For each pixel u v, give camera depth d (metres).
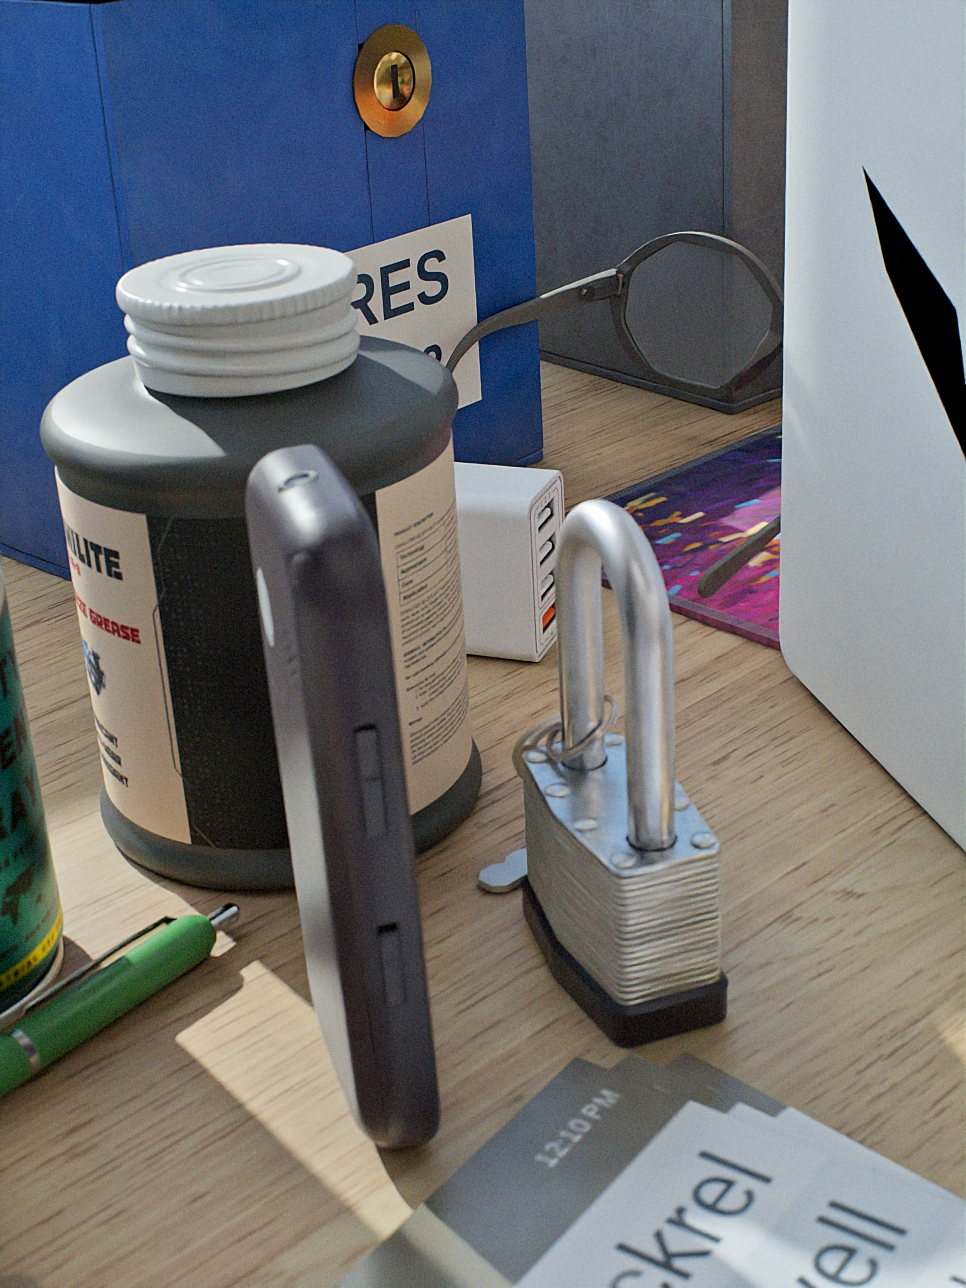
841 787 0.450
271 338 0.391
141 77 0.493
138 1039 0.377
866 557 0.441
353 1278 0.307
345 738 0.298
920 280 0.393
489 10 0.581
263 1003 0.386
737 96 0.640
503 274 0.616
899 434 0.414
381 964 0.315
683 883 0.356
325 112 0.543
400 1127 0.329
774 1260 0.306
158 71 0.496
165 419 0.393
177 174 0.509
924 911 0.402
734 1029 0.370
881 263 0.409
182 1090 0.362
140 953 0.386
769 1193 0.320
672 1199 0.320
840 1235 0.310
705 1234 0.312
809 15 0.421
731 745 0.470
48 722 0.501
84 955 0.404
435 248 0.589
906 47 0.382
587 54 0.682
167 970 0.388
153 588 0.395
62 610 0.565
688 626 0.532
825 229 0.432
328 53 0.538
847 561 0.451
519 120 0.603
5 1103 0.361
